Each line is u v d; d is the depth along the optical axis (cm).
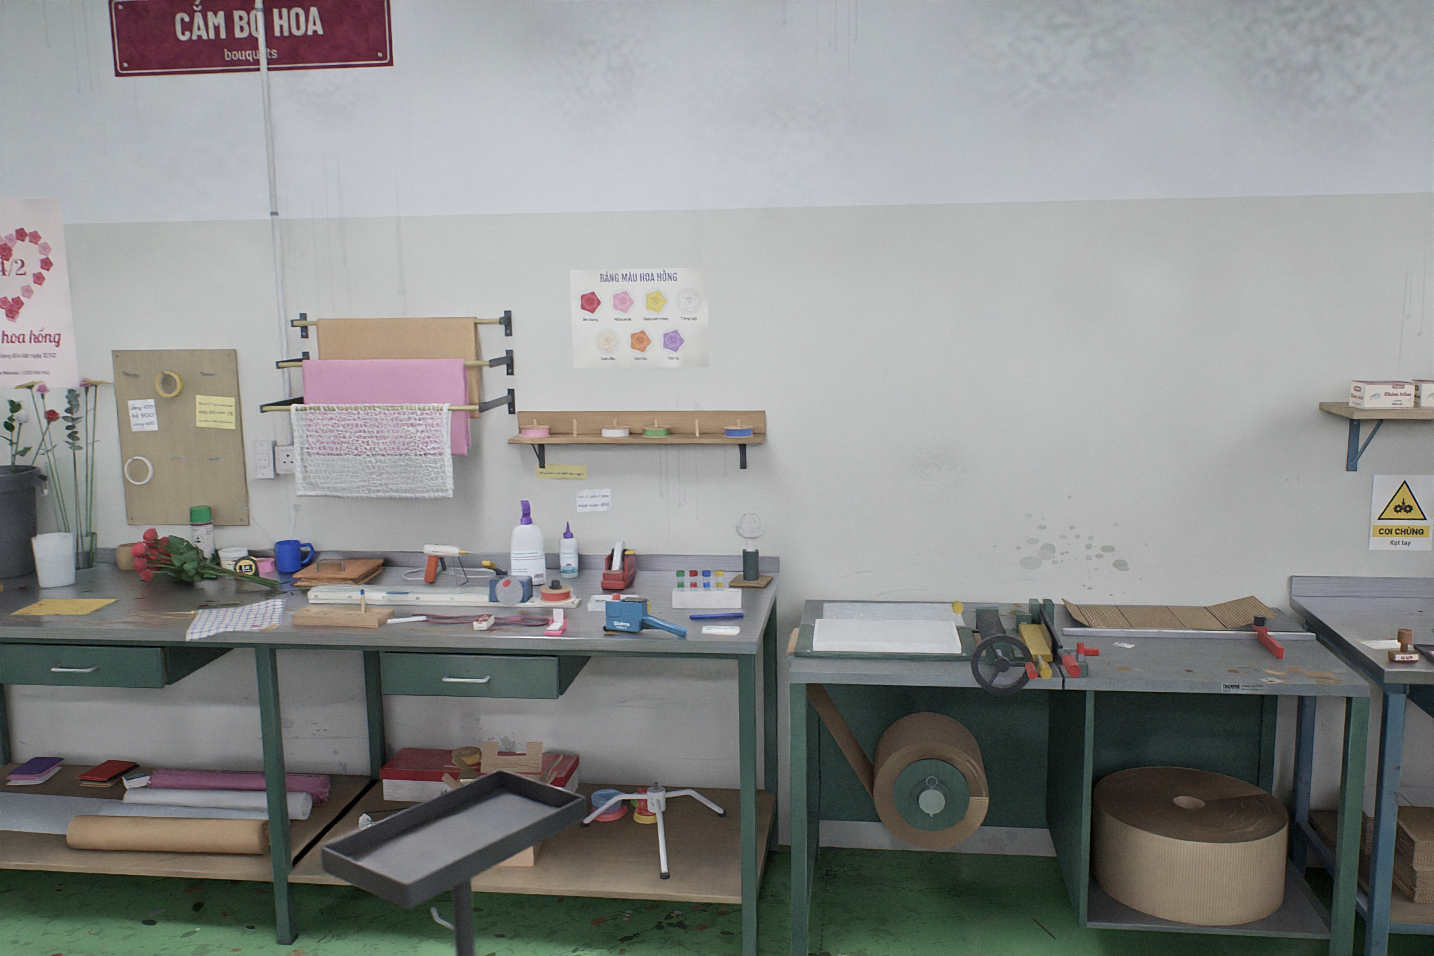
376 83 371.5
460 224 375.2
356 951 335.5
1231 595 364.2
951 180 355.2
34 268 394.1
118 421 397.5
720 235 365.9
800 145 358.9
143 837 348.6
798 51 354.8
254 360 390.4
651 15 358.3
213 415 393.0
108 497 404.3
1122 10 342.3
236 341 390.1
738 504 378.3
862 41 352.2
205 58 376.3
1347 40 336.5
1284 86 340.3
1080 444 362.6
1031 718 371.0
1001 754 373.9
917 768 322.1
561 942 338.4
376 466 391.0
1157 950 329.6
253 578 369.0
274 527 398.6
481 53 366.1
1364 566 358.1
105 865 344.6
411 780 382.3
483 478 387.2
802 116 357.6
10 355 399.9
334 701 405.9
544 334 377.4
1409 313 345.6
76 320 395.7
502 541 389.7
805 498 375.4
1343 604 350.9
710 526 380.5
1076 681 300.2
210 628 325.1
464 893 144.9
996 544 370.4
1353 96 338.5
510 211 372.6
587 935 341.8
